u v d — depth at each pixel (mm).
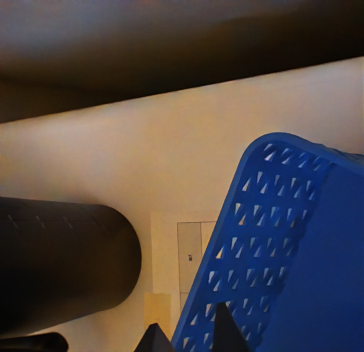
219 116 621
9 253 517
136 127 651
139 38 788
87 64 877
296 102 595
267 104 605
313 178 562
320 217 580
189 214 630
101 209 641
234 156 616
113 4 669
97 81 972
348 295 571
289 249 575
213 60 920
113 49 822
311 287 583
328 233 578
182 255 633
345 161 459
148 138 647
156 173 643
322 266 579
